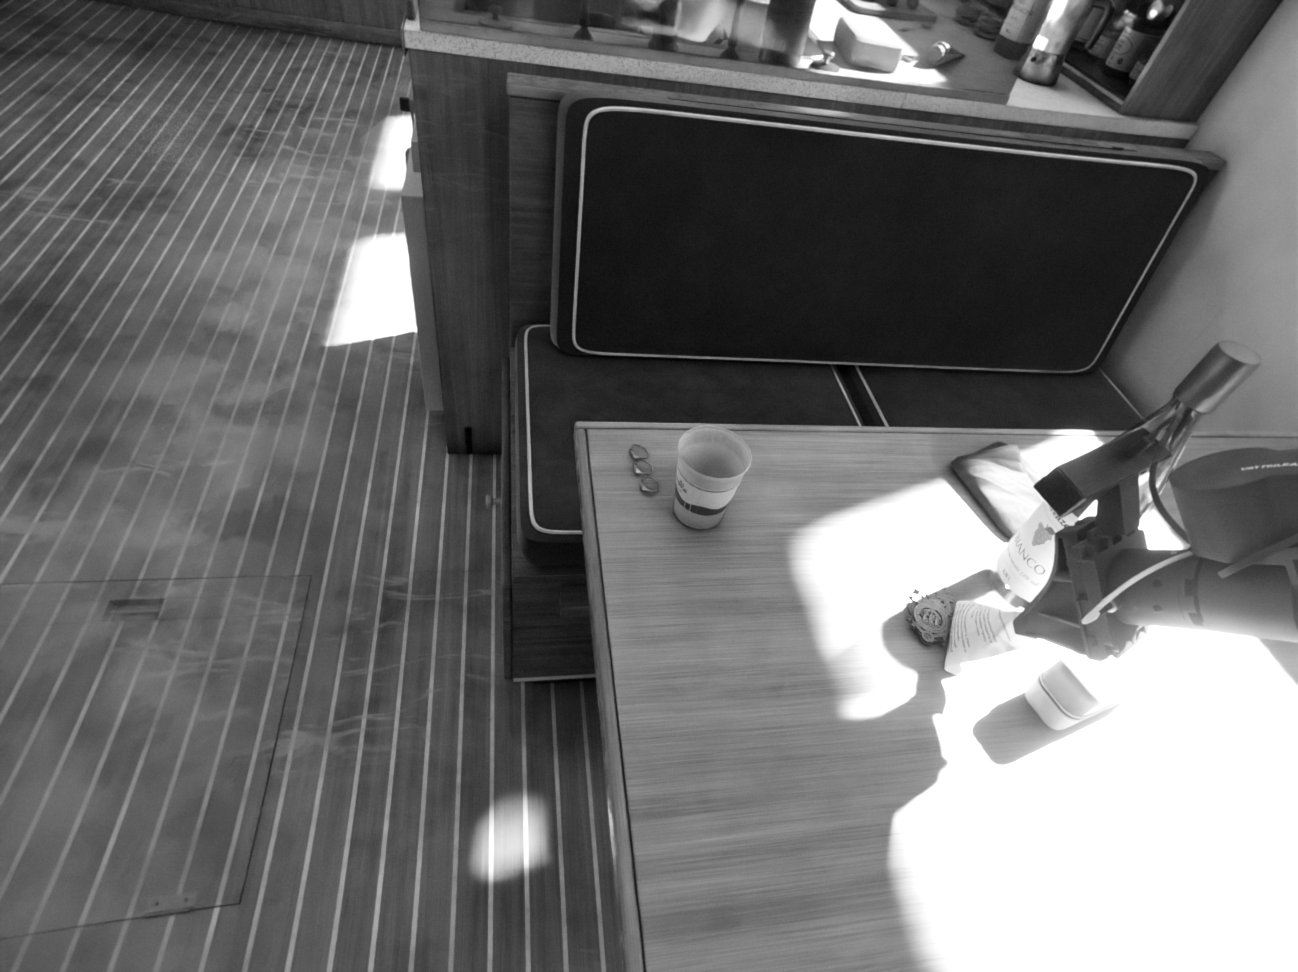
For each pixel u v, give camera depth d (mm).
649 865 508
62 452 1549
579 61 1121
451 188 1243
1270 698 695
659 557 696
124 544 1422
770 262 1213
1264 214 1248
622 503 735
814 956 485
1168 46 1254
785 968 478
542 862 1151
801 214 1167
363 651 1348
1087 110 1325
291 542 1484
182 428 1645
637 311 1228
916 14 1585
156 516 1476
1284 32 1228
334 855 1113
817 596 693
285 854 1104
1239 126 1292
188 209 2246
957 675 655
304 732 1231
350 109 2912
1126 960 515
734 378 1311
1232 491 418
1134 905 542
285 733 1225
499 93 1140
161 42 3039
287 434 1682
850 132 1098
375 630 1380
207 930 1028
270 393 1764
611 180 1083
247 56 3094
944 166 1155
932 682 647
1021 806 580
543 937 1082
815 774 572
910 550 753
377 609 1411
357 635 1368
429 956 1045
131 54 2913
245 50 3133
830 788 566
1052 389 1451
